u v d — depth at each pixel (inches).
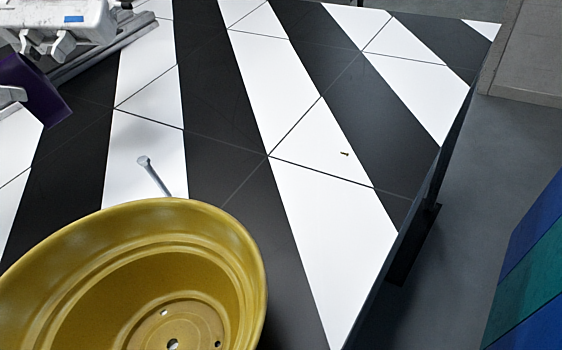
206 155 25.11
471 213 58.29
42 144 27.56
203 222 15.46
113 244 16.00
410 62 30.75
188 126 27.48
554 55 66.47
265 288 12.18
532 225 41.65
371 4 113.85
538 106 74.36
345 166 23.24
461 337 45.91
